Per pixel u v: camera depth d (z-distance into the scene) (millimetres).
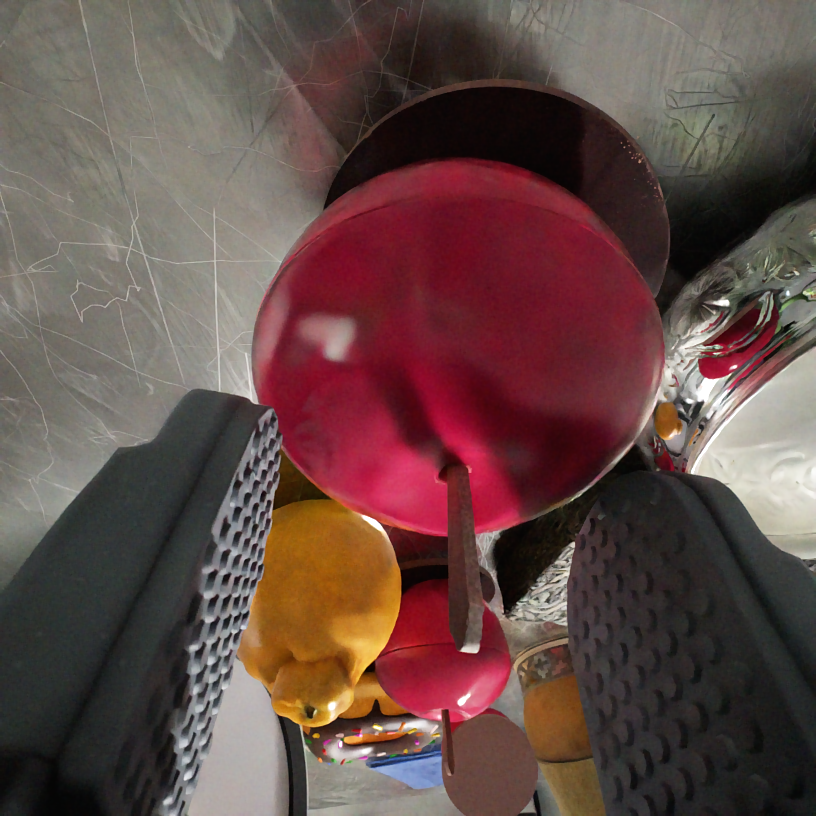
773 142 132
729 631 55
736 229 149
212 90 115
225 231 137
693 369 126
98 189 127
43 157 121
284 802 283
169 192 129
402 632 247
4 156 121
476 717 409
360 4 106
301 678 173
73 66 110
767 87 123
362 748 384
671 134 129
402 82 117
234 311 155
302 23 108
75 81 112
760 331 114
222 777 250
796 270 110
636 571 73
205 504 52
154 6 104
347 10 107
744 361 117
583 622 85
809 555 169
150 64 110
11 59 108
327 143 124
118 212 132
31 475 198
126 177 126
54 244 136
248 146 123
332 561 185
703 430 128
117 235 136
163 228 136
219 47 109
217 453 57
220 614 61
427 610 250
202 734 61
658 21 112
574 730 318
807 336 108
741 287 118
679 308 133
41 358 161
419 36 111
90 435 186
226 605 61
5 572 244
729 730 53
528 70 117
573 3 109
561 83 119
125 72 111
